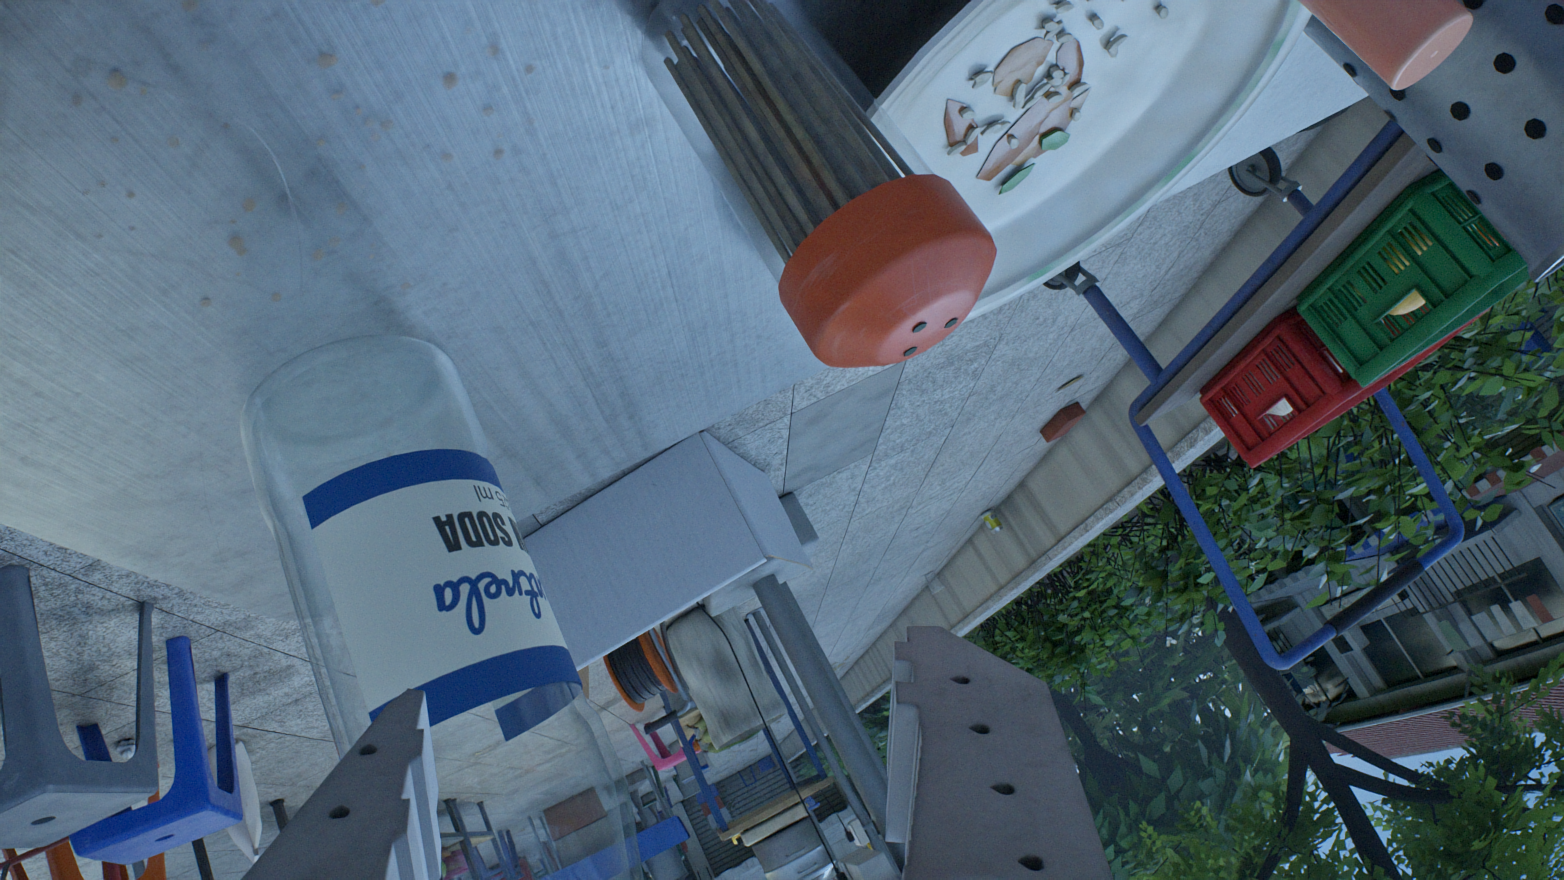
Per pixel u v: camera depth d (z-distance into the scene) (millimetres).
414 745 88
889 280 143
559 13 171
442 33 163
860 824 3429
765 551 1693
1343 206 1057
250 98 155
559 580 1812
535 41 174
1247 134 386
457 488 210
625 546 1785
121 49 135
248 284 193
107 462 220
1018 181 296
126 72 139
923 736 86
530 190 210
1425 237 1163
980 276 152
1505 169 237
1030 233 331
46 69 132
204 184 166
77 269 167
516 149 196
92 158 149
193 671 1534
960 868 67
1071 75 257
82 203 155
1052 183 316
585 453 350
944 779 79
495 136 190
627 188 225
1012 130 270
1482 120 237
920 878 54
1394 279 1141
